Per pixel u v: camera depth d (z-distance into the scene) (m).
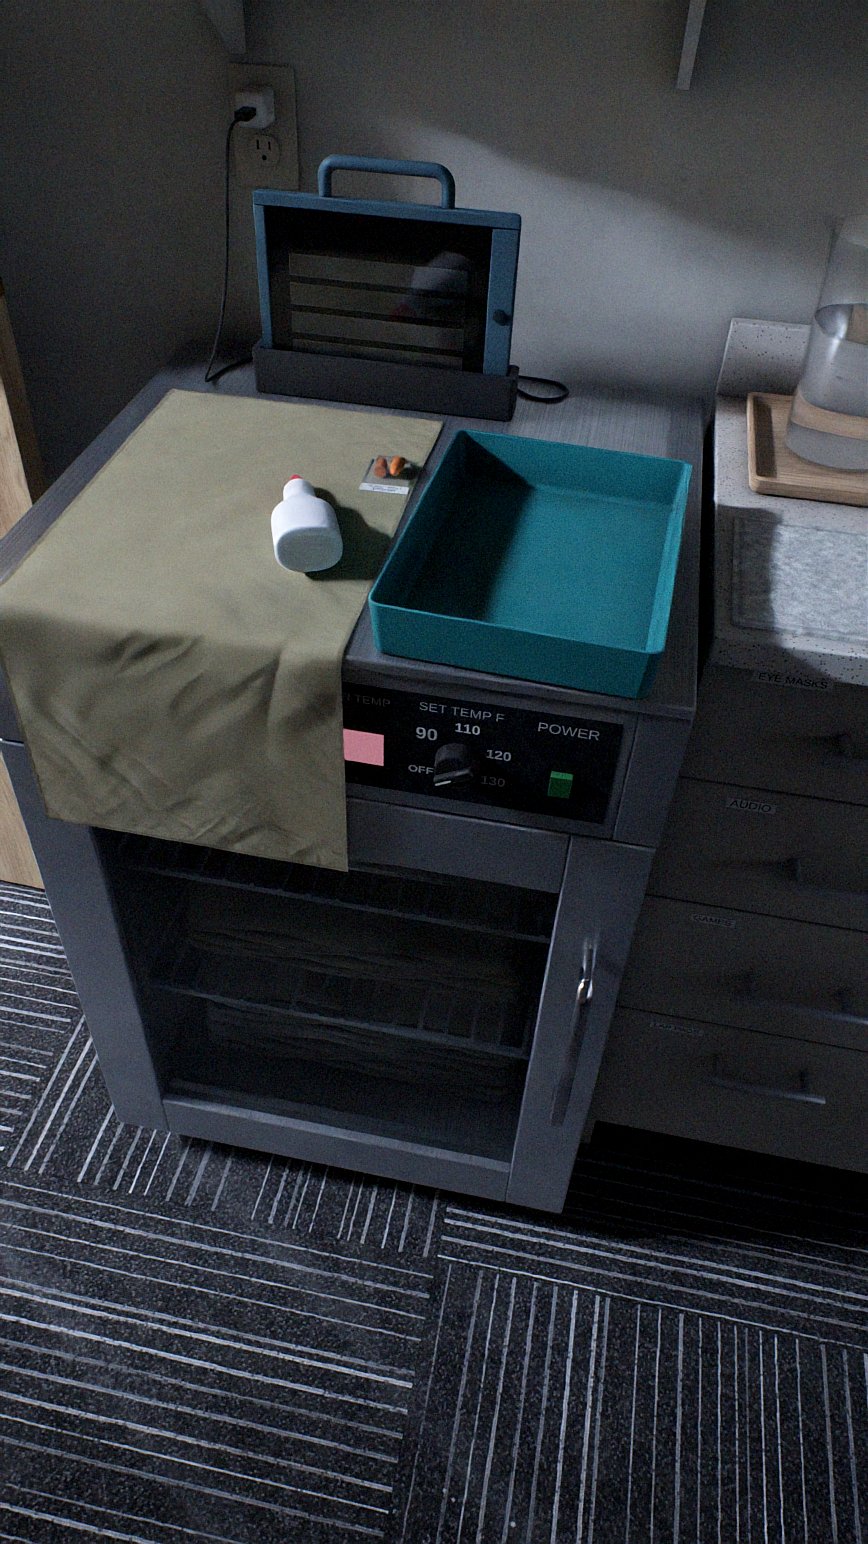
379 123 1.106
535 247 1.156
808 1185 1.482
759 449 1.096
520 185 1.119
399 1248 1.401
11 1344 1.302
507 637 0.787
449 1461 1.227
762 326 1.145
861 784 0.971
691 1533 1.185
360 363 1.122
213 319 1.280
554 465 1.009
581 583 0.909
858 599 0.905
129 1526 1.172
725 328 1.173
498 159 1.106
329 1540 1.169
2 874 1.808
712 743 0.973
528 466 1.016
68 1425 1.241
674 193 1.095
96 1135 1.501
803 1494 1.215
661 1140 1.523
